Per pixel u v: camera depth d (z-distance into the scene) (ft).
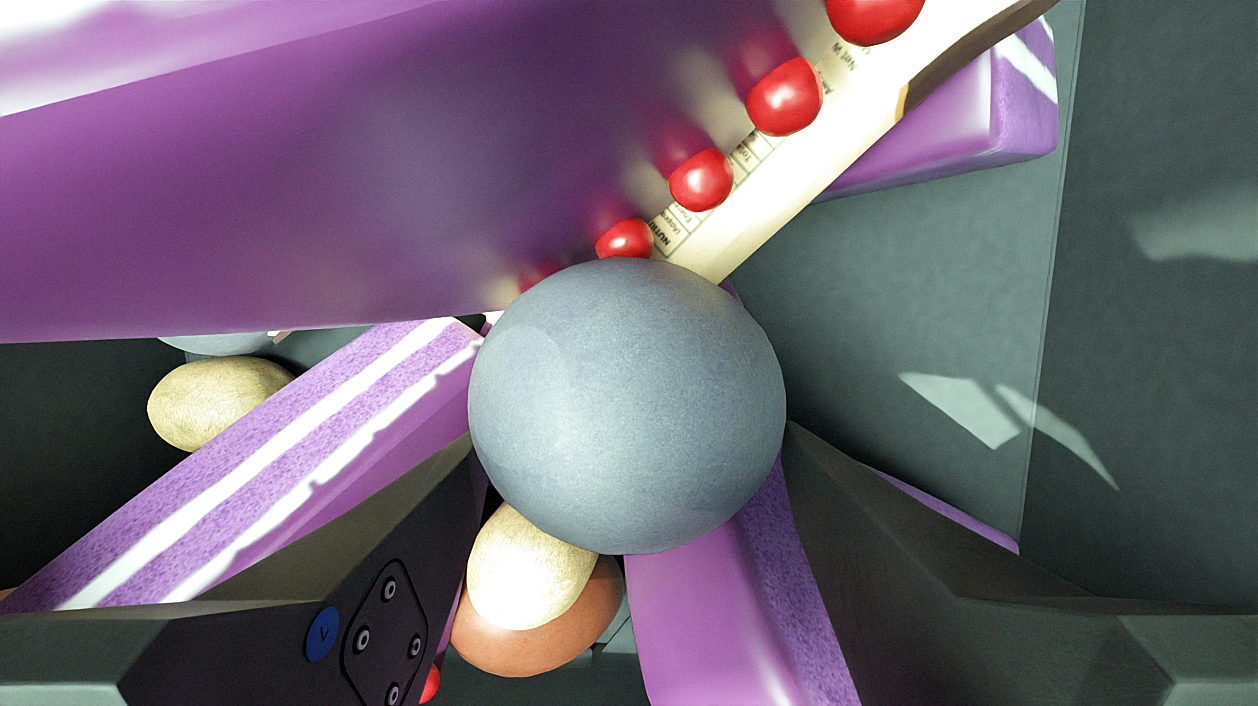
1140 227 0.633
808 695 0.392
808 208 0.777
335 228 0.209
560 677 0.845
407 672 0.300
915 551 0.255
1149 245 0.621
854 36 0.262
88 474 0.720
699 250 0.455
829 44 0.320
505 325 0.327
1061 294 0.756
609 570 0.780
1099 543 0.687
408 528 0.293
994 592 0.228
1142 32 0.633
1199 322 0.563
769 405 0.342
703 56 0.247
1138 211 0.636
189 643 0.171
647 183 0.362
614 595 0.774
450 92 0.175
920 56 0.359
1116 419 0.663
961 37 0.353
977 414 0.810
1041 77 0.568
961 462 0.823
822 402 0.820
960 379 0.804
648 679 0.498
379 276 0.268
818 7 0.267
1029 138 0.490
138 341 0.788
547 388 0.293
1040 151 0.570
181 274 0.182
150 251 0.164
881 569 0.279
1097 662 0.167
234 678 0.188
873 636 0.291
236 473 0.503
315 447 0.509
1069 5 0.718
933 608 0.241
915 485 0.833
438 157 0.203
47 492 0.672
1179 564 0.581
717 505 0.328
